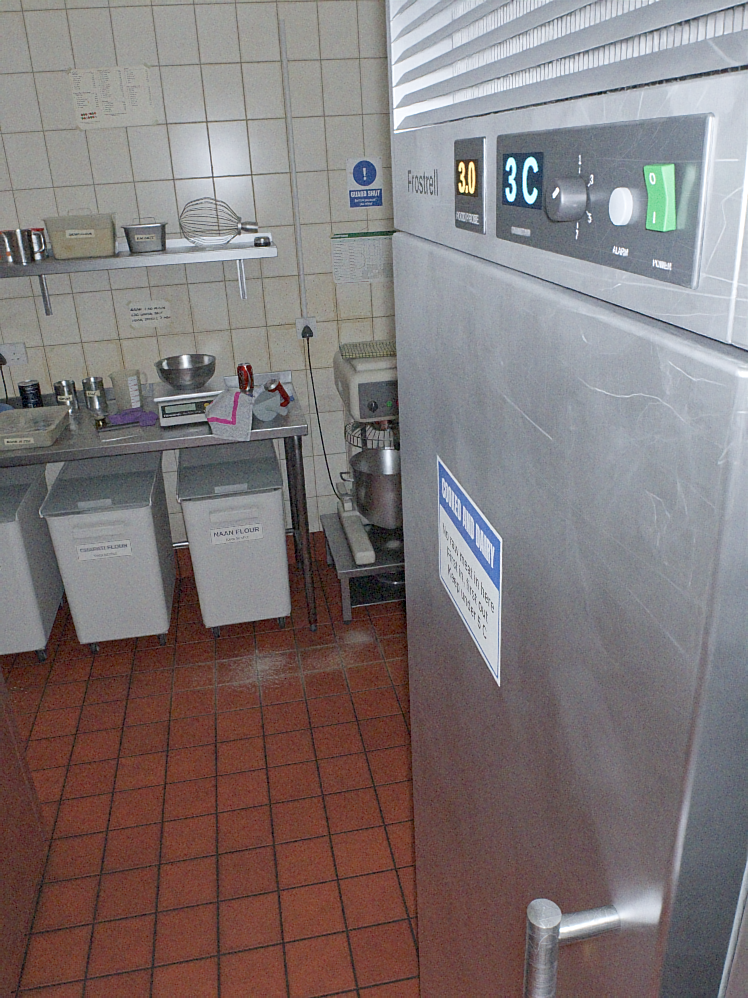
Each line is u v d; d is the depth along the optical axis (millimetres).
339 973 1880
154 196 3115
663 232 362
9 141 2947
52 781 2529
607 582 465
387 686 2918
